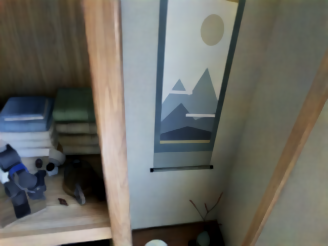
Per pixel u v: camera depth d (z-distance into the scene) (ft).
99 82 2.232
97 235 4.077
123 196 3.266
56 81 4.834
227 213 6.715
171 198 6.348
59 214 3.980
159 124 4.806
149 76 4.157
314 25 3.284
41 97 4.637
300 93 3.659
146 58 3.950
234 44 4.190
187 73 4.295
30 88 4.760
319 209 3.444
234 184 6.166
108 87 2.287
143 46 3.817
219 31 3.978
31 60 4.450
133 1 3.383
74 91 4.746
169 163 5.533
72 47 4.533
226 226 6.838
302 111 3.485
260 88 4.733
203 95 4.668
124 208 3.421
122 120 2.561
